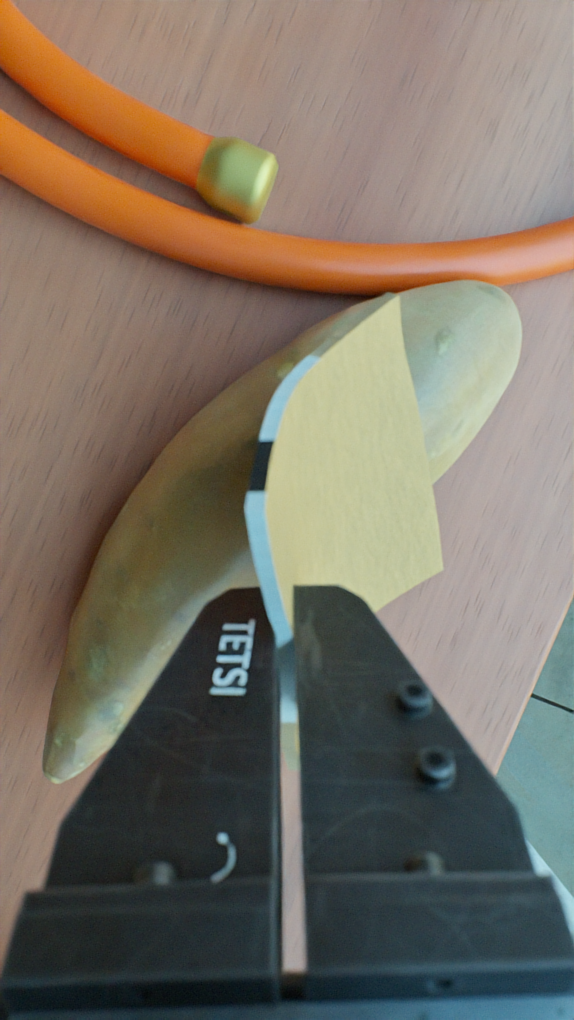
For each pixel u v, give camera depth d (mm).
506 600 260
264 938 97
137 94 237
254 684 142
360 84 242
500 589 259
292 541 165
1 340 239
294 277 232
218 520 199
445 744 130
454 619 259
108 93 220
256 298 245
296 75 240
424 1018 96
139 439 245
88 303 240
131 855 115
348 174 244
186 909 101
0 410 241
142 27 235
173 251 229
